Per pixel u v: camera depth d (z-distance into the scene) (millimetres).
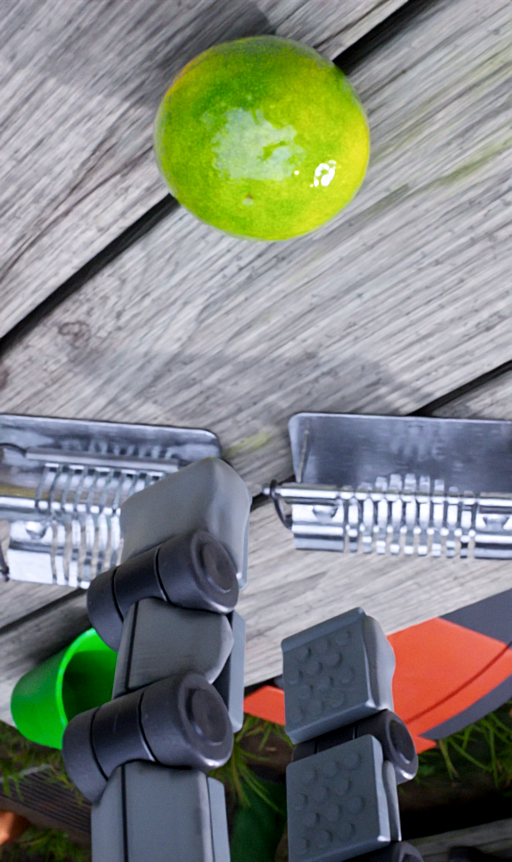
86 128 370
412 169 364
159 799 125
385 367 441
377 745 175
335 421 469
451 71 332
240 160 301
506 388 439
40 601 638
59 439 507
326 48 332
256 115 296
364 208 380
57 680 598
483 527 469
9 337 476
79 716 138
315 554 553
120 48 342
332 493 443
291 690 192
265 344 441
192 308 431
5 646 692
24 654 696
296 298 419
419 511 510
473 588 558
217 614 150
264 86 295
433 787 2664
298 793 175
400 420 462
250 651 645
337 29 326
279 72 297
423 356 433
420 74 334
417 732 1238
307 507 481
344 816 167
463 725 1207
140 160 378
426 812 2811
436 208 375
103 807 130
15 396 491
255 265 409
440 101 341
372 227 386
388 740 177
